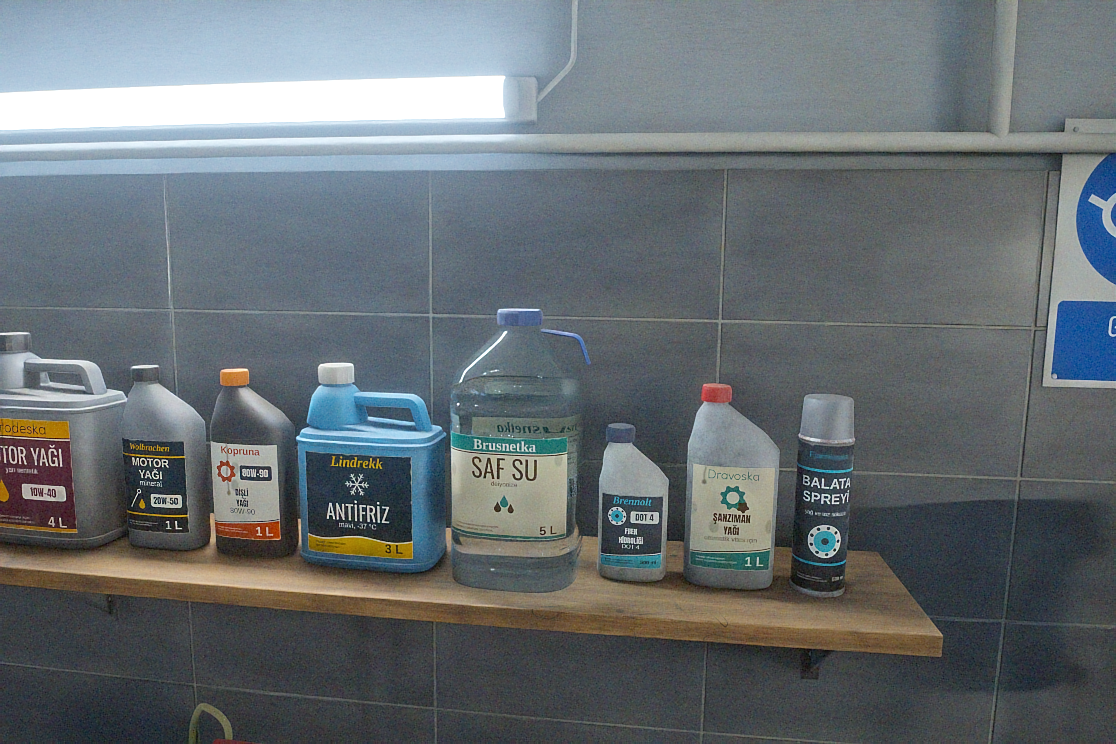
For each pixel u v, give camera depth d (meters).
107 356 1.180
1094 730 1.051
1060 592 1.033
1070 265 0.975
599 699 1.144
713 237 1.034
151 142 1.086
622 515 0.913
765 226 1.023
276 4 1.085
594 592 0.896
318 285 1.119
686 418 1.071
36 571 0.932
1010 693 1.060
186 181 1.125
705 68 1.019
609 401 1.083
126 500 1.006
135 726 1.264
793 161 1.019
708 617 0.833
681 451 1.078
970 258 0.993
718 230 1.032
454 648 1.165
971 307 1.001
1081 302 0.979
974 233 0.989
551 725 1.160
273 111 1.038
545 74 1.048
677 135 0.985
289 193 1.106
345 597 0.879
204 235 1.133
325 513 0.941
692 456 0.900
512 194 1.063
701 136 0.981
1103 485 1.007
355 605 0.878
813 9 0.991
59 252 1.169
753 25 1.003
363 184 1.090
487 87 0.995
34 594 1.257
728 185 1.023
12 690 1.290
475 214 1.074
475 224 1.076
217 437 0.970
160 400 0.986
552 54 1.043
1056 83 0.963
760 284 1.034
